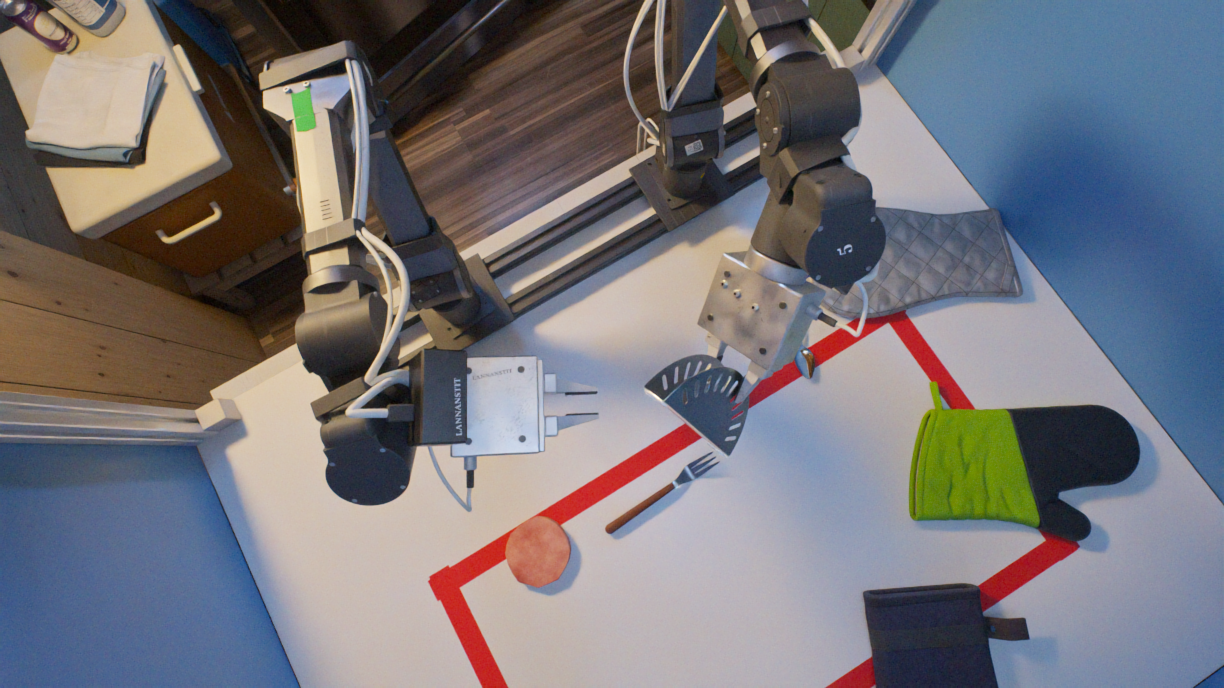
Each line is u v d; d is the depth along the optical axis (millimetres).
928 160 966
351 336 415
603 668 815
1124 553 835
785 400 888
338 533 859
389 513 864
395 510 864
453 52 1893
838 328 910
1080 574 830
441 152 1909
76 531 634
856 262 398
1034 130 805
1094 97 711
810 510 854
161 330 1364
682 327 914
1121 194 743
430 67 1801
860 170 964
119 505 703
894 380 891
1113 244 789
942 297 899
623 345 910
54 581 583
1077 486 831
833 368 897
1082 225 815
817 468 866
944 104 919
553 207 963
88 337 1138
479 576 843
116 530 681
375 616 835
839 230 384
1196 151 644
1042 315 908
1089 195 783
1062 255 870
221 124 1405
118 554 666
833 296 897
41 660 534
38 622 549
